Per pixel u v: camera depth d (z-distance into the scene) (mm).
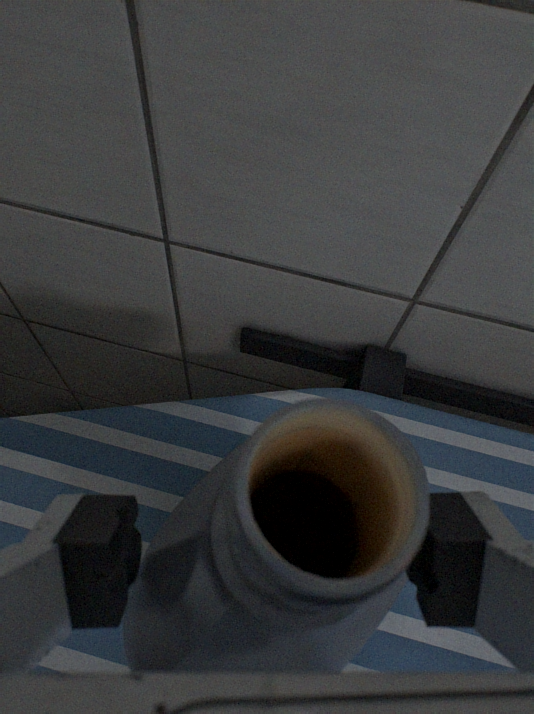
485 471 253
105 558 80
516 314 267
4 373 565
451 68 170
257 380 416
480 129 186
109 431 250
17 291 388
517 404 329
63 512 87
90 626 84
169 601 88
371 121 194
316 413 69
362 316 303
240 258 285
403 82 178
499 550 76
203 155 229
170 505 234
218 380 436
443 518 84
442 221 227
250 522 59
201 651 83
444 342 305
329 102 192
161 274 319
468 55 165
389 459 70
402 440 66
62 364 496
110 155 243
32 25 195
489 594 79
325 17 166
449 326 291
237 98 200
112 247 307
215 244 280
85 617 84
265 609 82
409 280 266
